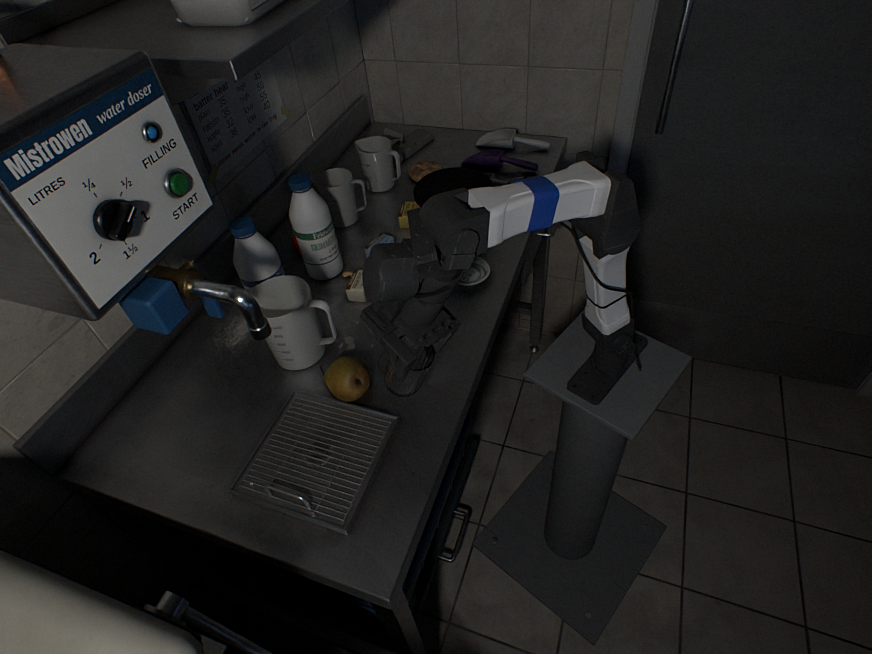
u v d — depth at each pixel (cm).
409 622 96.2
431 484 83.9
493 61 153.6
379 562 76.3
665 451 181.7
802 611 145.6
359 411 93.7
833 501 165.0
